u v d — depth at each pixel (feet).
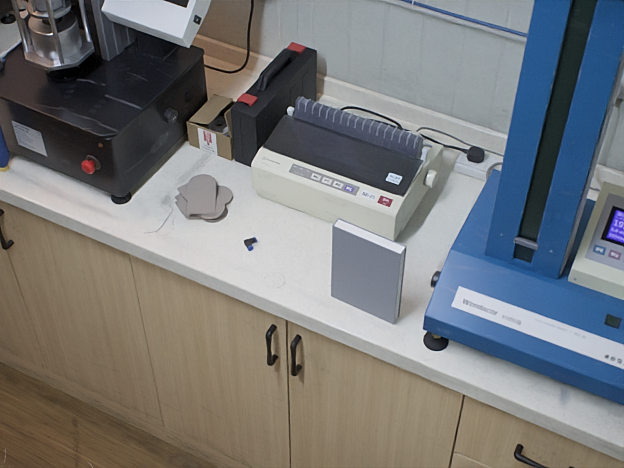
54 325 8.727
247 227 7.128
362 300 6.512
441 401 6.634
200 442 8.896
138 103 7.002
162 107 7.226
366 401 7.088
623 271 5.877
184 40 6.790
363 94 7.991
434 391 6.596
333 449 7.797
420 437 7.062
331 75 8.098
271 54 8.266
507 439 6.560
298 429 7.854
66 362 9.131
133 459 9.133
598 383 5.826
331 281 6.557
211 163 7.603
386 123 7.918
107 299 7.936
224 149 7.569
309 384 7.311
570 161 5.375
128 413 9.246
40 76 7.208
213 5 8.212
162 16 6.815
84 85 7.140
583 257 5.951
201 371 7.987
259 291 6.706
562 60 5.003
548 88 5.119
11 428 9.357
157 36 6.955
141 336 8.080
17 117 7.158
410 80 7.731
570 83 5.074
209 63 8.492
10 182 7.436
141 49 7.404
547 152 5.442
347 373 6.962
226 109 7.849
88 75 7.222
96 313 8.190
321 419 7.572
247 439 8.405
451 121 7.735
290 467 8.394
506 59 7.169
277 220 7.180
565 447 6.311
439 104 7.752
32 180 7.454
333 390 7.205
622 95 6.775
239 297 6.817
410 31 7.414
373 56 7.749
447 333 6.154
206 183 7.305
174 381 8.336
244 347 7.406
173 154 7.672
